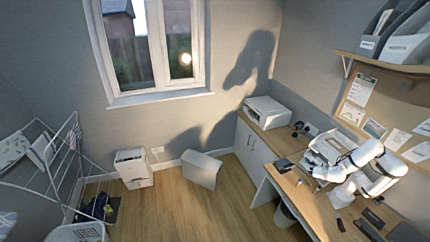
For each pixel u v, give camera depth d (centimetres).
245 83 162.1
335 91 100.2
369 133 77.9
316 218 69.7
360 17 68.8
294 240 114.2
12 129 81.6
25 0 67.5
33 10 70.4
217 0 108.7
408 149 58.3
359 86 80.5
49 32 79.1
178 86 156.3
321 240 59.0
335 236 59.2
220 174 165.1
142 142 158.8
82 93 111.3
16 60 79.1
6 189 73.1
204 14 125.9
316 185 88.4
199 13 124.3
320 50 104.6
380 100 68.6
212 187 159.8
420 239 54.4
